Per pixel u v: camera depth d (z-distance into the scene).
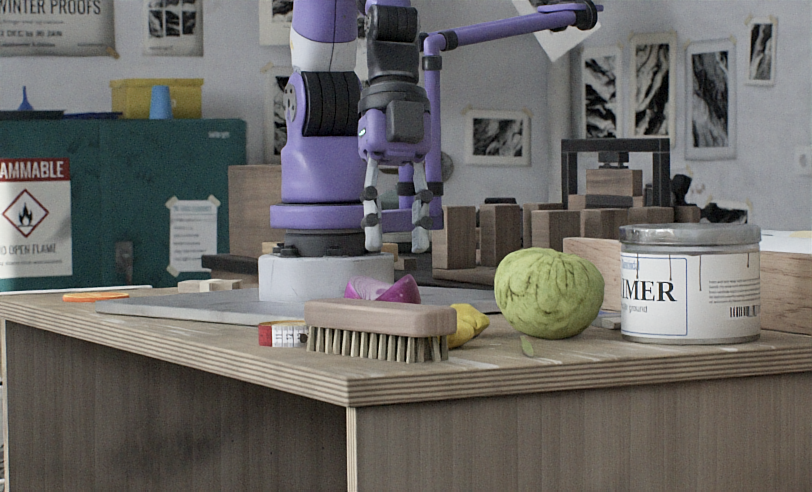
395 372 1.639
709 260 1.812
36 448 2.526
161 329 2.042
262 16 6.782
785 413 1.817
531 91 7.351
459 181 7.234
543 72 7.370
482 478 1.682
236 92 6.844
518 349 1.803
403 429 1.647
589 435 1.726
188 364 1.919
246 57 6.855
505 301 1.875
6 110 6.080
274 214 2.209
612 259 2.235
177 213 6.214
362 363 1.708
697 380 1.774
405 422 1.648
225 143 6.276
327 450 2.703
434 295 2.248
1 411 2.789
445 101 7.197
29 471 2.523
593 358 1.722
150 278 6.184
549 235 2.446
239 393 2.644
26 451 2.520
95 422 2.559
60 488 2.542
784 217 6.304
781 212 6.316
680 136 6.782
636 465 1.749
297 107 2.197
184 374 2.609
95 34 6.612
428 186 2.350
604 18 7.167
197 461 2.622
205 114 6.797
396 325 1.707
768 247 2.165
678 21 6.769
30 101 6.530
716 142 6.592
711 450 1.783
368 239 1.948
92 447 2.558
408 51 1.999
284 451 2.675
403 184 2.381
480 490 1.681
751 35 6.415
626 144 2.615
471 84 7.241
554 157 7.303
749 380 1.798
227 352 1.832
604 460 1.734
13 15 6.490
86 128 6.076
